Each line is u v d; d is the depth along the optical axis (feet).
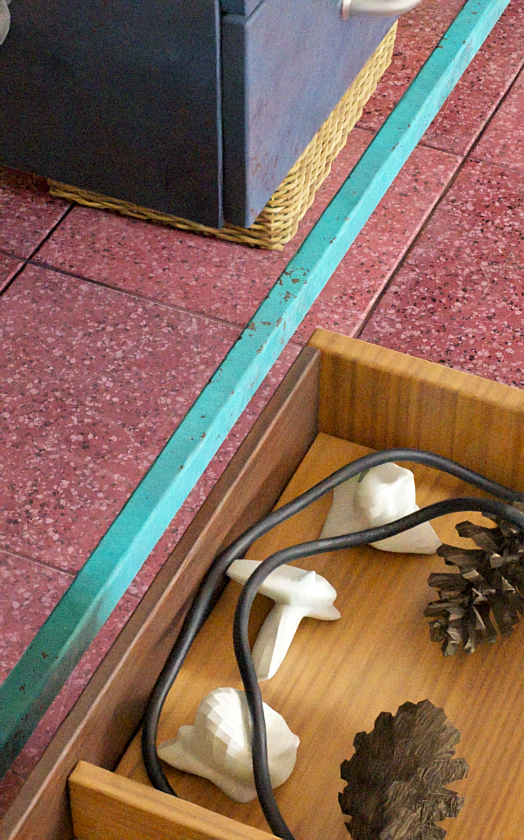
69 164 4.282
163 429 5.421
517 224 6.029
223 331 5.695
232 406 4.563
